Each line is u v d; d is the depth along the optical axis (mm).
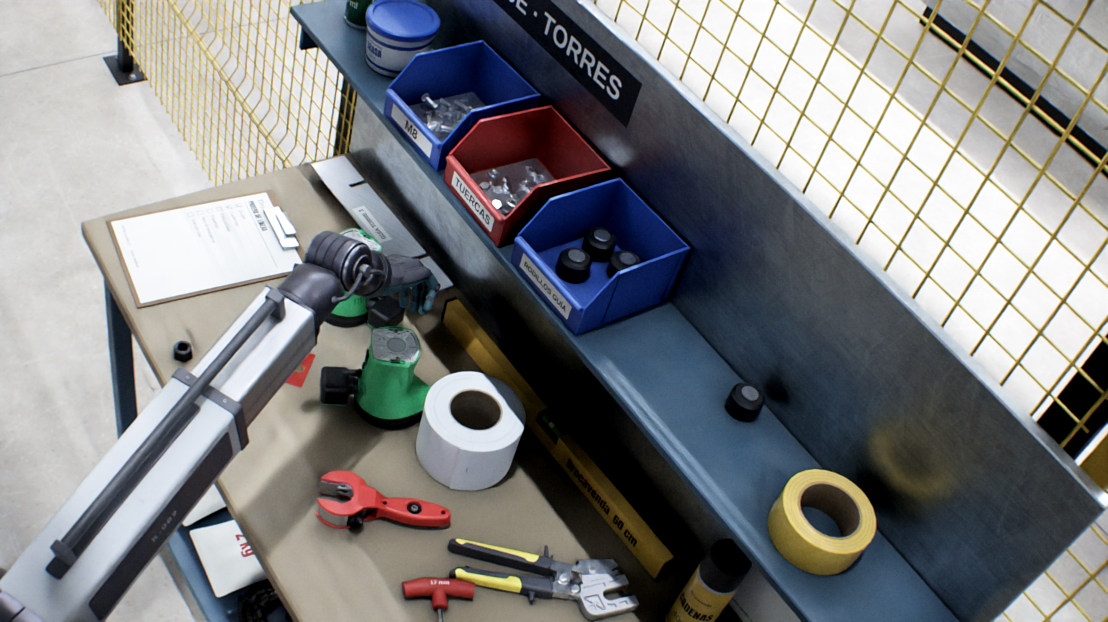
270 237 1977
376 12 1709
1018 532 1162
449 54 1668
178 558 2231
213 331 1802
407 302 1656
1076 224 4423
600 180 1547
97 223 1905
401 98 1671
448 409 1672
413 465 1716
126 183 3271
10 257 2960
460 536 1647
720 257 1428
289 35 4000
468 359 1894
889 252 3937
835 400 1336
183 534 2273
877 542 1321
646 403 1392
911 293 3803
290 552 1558
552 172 1656
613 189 1538
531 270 1476
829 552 1234
